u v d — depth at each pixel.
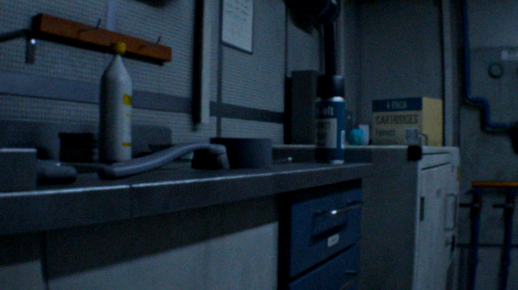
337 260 1.061
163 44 1.455
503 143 2.784
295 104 2.170
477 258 2.835
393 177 1.259
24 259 0.373
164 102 1.457
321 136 1.169
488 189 2.813
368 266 1.278
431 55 2.993
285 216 0.848
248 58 1.915
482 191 2.827
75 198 0.399
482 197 2.826
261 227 0.791
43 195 0.369
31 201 0.357
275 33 2.124
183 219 0.607
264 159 0.869
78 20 1.153
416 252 1.234
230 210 0.707
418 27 3.027
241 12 1.854
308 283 0.914
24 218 0.351
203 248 0.645
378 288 1.264
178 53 1.521
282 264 0.848
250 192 0.670
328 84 1.165
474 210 2.843
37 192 0.364
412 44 3.042
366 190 1.287
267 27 2.057
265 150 0.871
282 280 1.283
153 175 0.608
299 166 0.978
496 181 2.794
